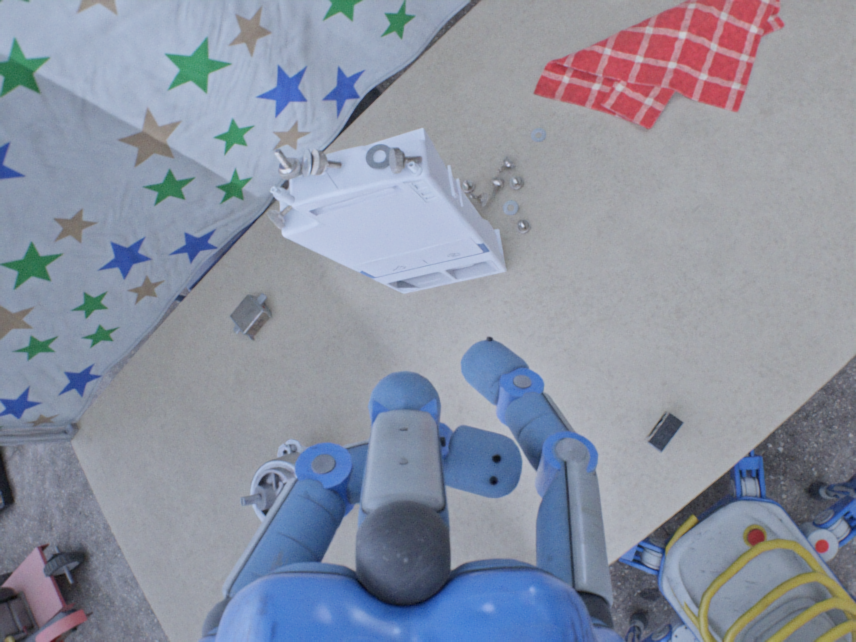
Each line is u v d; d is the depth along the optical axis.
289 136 0.788
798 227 0.612
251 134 0.744
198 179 0.730
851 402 1.140
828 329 0.585
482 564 0.093
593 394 0.666
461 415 0.718
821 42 0.627
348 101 0.825
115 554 1.784
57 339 0.782
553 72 0.739
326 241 0.508
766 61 0.649
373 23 0.718
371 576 0.088
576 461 0.153
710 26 0.657
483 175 0.757
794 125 0.627
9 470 2.051
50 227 0.634
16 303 0.670
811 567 0.854
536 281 0.711
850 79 0.609
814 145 0.616
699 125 0.668
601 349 0.671
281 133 0.774
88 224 0.676
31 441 0.874
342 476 0.149
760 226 0.627
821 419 1.158
